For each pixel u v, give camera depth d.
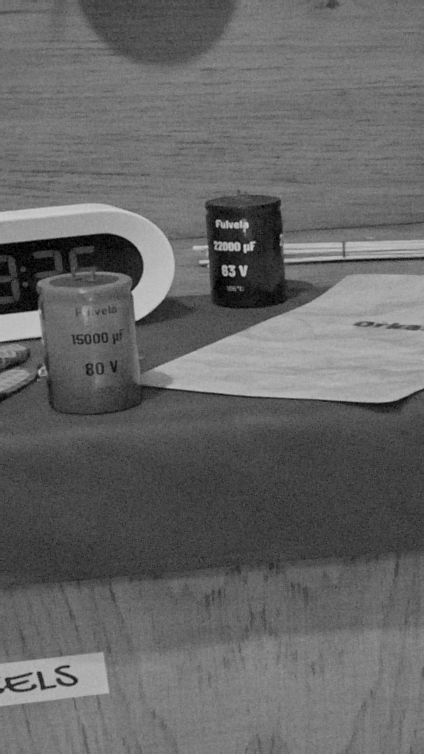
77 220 0.956
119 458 0.795
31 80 1.198
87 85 1.203
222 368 0.885
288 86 1.221
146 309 0.984
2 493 0.792
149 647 0.850
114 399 0.817
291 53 1.213
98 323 0.803
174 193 1.236
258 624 0.853
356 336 0.938
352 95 1.228
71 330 0.804
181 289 1.083
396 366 0.875
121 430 0.797
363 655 0.866
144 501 0.801
